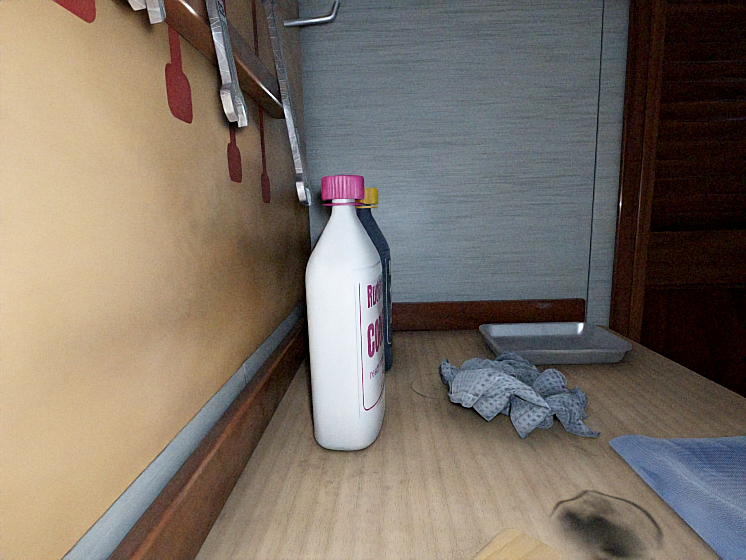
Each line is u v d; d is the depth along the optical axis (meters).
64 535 0.149
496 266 0.745
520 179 0.717
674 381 0.474
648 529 0.256
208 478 0.263
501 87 0.692
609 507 0.277
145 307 0.205
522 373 0.451
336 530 0.265
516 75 0.688
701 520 0.249
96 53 0.172
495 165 0.714
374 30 0.681
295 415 0.422
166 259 0.226
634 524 0.261
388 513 0.279
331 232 0.344
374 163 0.719
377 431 0.367
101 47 0.175
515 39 0.678
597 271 0.742
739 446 0.324
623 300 0.740
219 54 0.233
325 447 0.354
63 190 0.153
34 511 0.136
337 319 0.329
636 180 0.702
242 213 0.352
